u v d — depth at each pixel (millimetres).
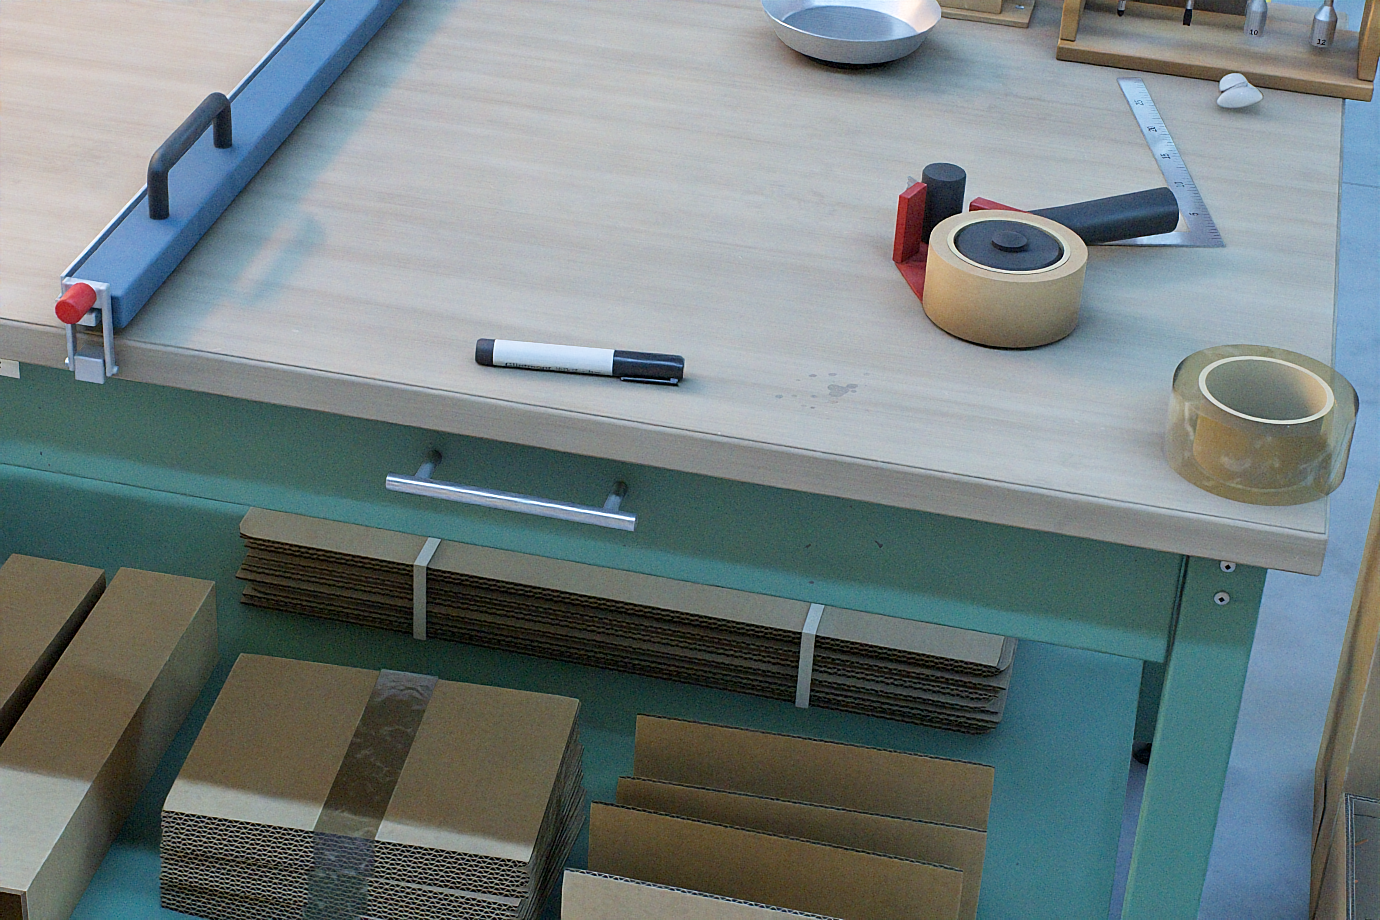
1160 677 2684
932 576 1760
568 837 2286
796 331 1829
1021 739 2476
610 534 1800
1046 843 2351
